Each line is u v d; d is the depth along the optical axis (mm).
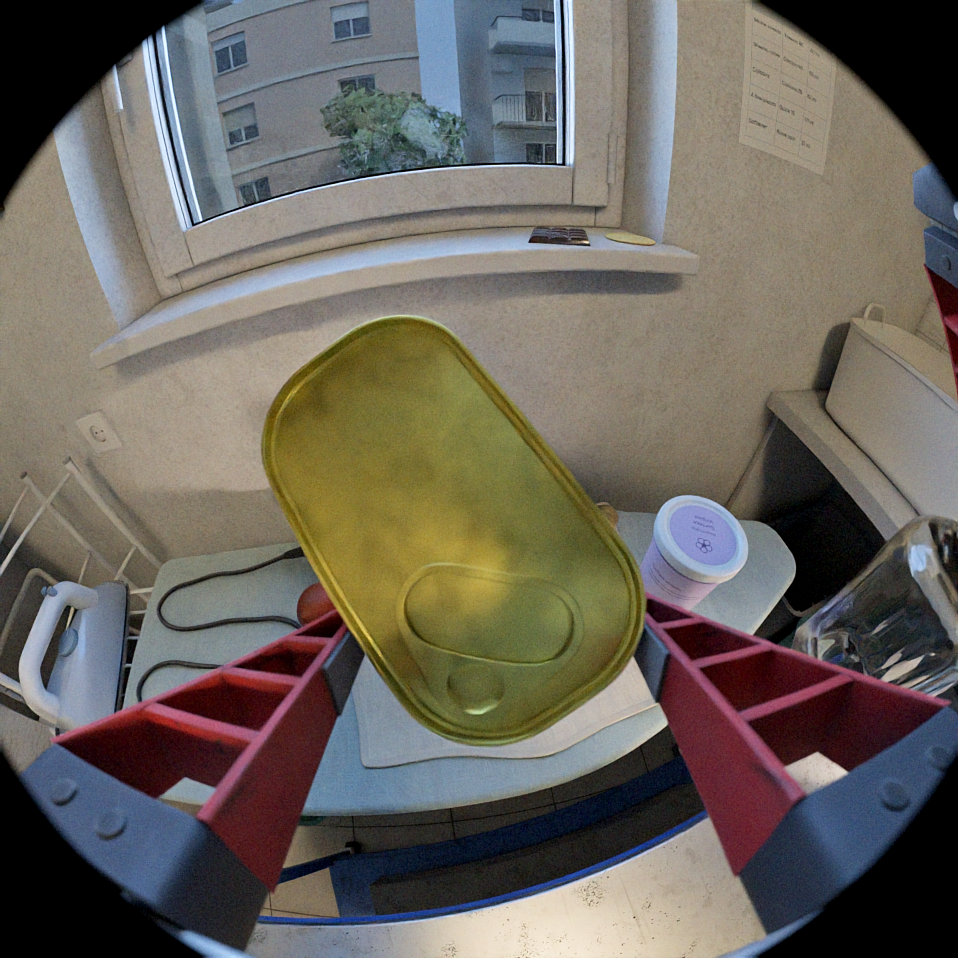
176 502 620
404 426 86
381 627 76
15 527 550
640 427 686
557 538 77
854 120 258
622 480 787
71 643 285
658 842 225
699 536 264
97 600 354
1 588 532
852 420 532
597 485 784
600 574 75
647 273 473
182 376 456
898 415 418
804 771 230
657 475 797
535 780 277
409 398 87
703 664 53
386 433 86
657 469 782
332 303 442
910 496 414
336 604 75
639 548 453
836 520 913
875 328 526
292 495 85
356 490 83
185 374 455
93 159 239
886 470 465
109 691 301
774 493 928
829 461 538
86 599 334
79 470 457
